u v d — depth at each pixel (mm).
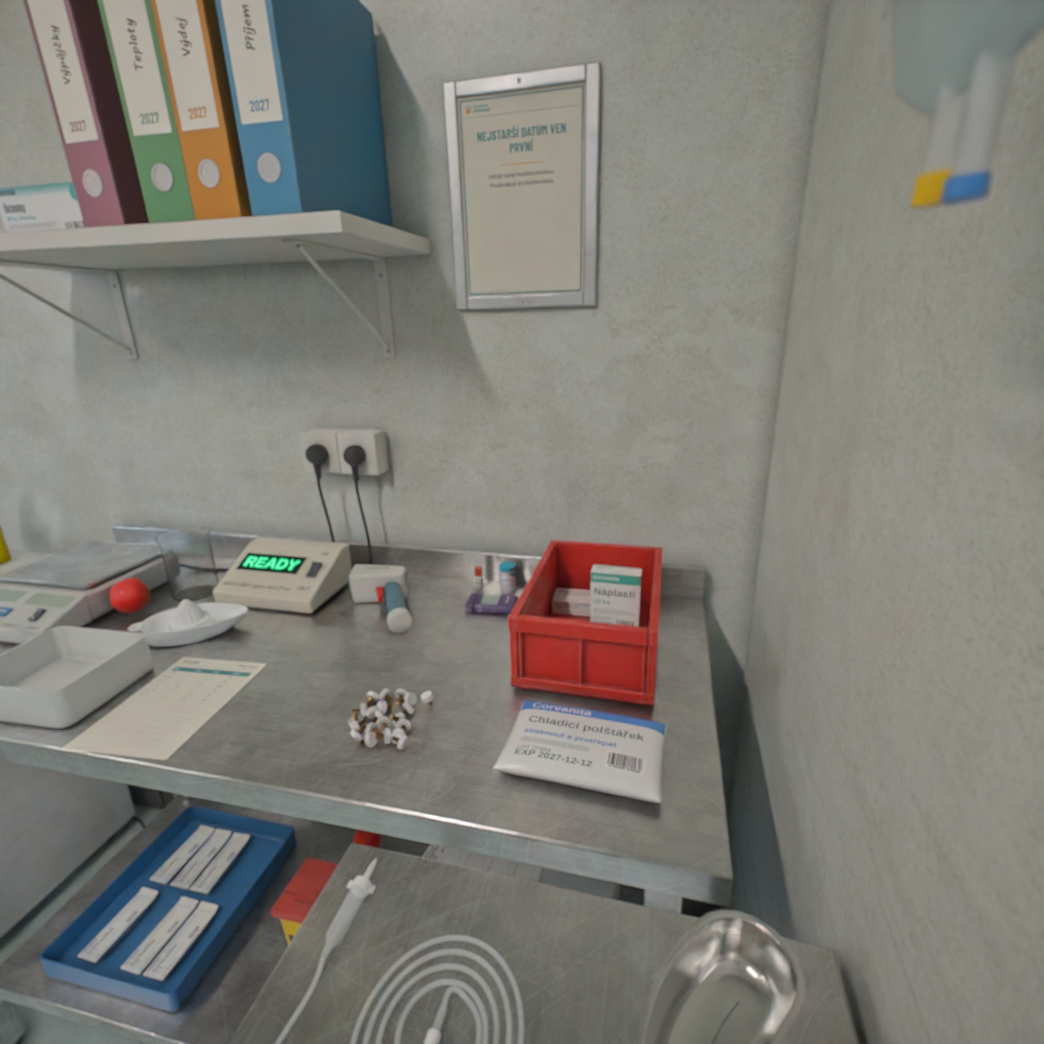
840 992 457
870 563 493
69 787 1495
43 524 1487
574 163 923
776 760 815
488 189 966
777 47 822
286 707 807
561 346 1025
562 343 1023
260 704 815
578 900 530
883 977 428
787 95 836
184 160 786
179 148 783
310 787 667
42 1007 1090
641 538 1105
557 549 1050
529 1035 434
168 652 954
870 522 499
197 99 754
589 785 639
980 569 326
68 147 822
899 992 402
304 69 762
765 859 857
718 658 1146
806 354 777
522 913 520
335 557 1124
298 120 754
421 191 999
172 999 1042
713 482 1037
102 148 807
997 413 319
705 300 945
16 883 1390
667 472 1051
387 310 1078
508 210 969
